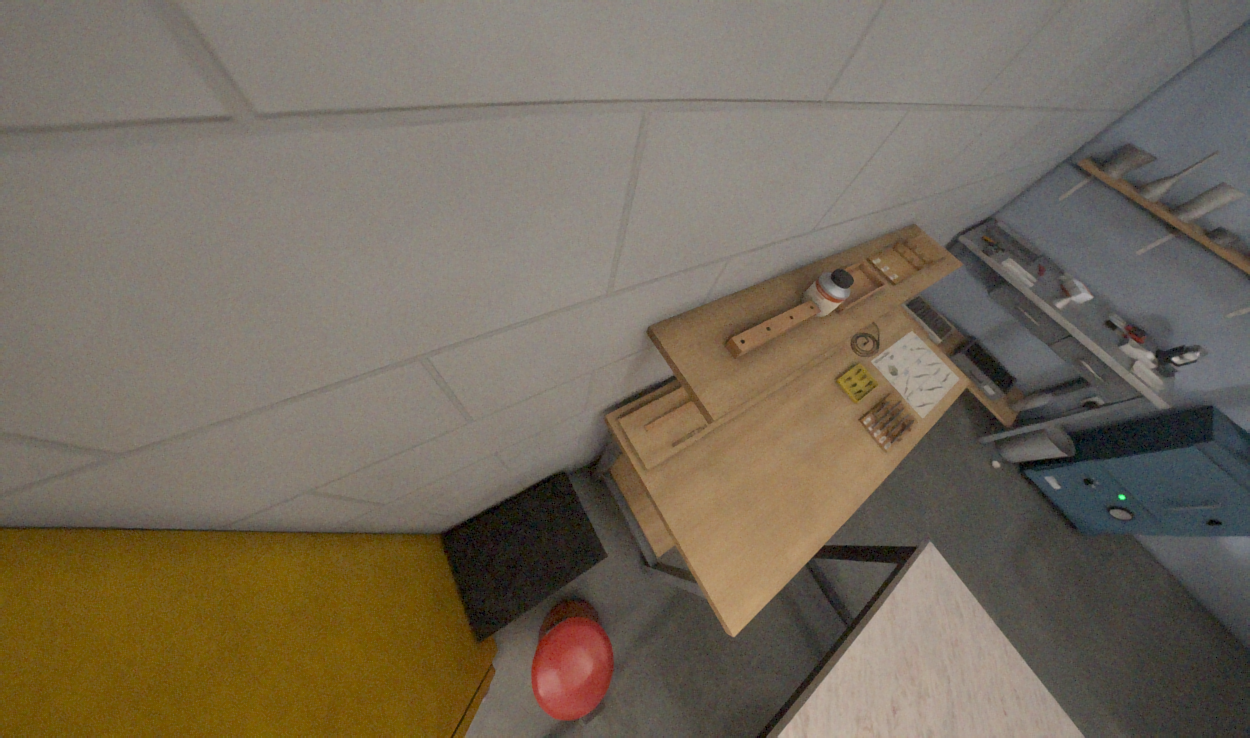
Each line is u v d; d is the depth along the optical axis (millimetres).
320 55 133
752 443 911
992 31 376
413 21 139
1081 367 1703
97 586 257
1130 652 1684
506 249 275
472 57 160
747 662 1314
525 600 1069
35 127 108
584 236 312
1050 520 2029
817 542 807
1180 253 1615
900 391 1143
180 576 320
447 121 177
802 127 344
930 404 1145
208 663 310
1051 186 1903
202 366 212
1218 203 1415
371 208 193
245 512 381
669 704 1194
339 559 568
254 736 319
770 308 669
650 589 1378
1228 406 1647
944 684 733
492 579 1078
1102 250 1827
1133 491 1727
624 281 416
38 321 149
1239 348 1565
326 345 254
